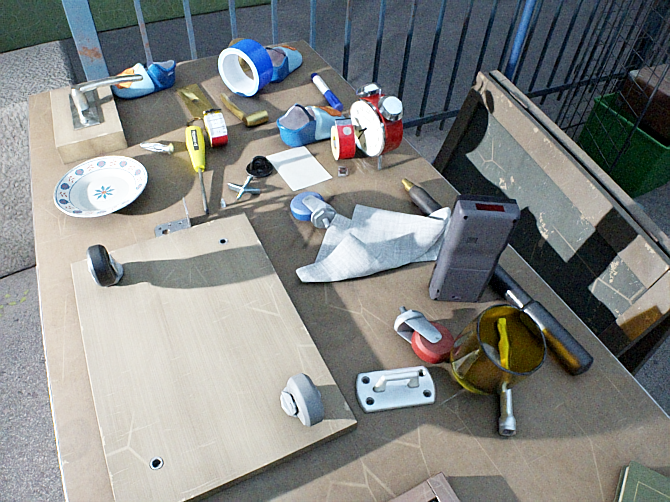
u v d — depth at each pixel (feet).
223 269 1.907
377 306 1.892
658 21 6.499
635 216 1.811
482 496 1.409
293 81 3.090
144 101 2.855
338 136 2.384
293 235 2.136
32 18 8.310
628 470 1.412
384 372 1.671
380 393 1.615
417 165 2.533
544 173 2.203
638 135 5.867
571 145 2.134
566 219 2.091
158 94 2.916
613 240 1.846
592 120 6.448
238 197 2.250
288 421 1.494
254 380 1.585
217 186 2.339
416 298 1.928
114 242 2.054
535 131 2.217
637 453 1.507
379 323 1.838
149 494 1.313
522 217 2.345
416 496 1.358
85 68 3.734
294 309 1.792
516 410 1.611
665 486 1.373
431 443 1.522
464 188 2.766
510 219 1.544
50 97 2.862
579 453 1.508
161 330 1.697
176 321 1.727
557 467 1.475
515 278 2.025
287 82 3.078
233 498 1.376
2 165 3.998
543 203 2.215
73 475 1.382
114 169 2.332
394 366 1.713
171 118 2.735
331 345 1.761
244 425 1.477
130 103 2.834
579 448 1.520
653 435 1.552
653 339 1.952
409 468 1.464
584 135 6.658
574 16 6.124
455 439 1.534
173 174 2.388
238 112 2.706
